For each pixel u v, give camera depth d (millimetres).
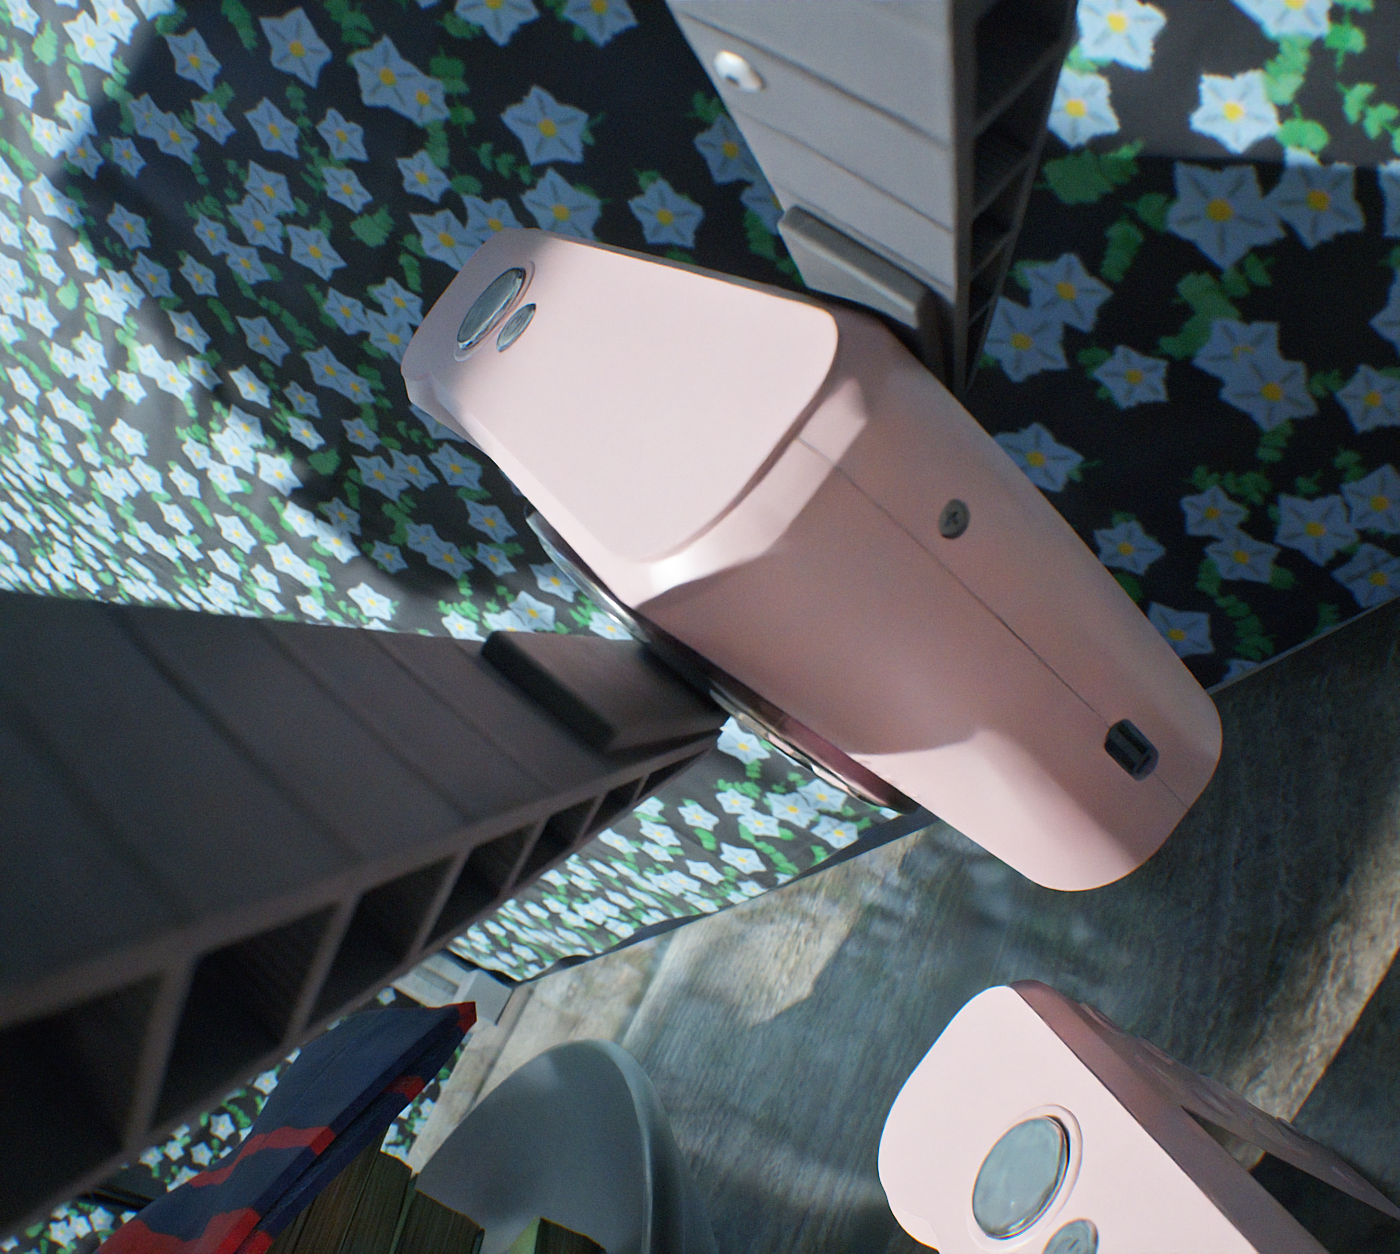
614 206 173
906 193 50
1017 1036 98
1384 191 111
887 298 64
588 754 66
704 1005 355
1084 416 165
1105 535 183
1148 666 85
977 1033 105
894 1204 100
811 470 66
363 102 175
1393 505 145
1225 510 165
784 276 170
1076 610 79
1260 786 169
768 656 74
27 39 192
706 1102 304
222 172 208
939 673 76
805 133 51
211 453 307
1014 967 209
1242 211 124
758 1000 318
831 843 331
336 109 178
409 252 206
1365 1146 106
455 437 254
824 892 323
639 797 82
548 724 66
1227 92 113
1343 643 166
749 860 356
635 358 87
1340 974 128
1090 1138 80
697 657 88
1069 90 123
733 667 77
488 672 68
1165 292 140
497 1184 300
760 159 61
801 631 71
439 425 253
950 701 77
